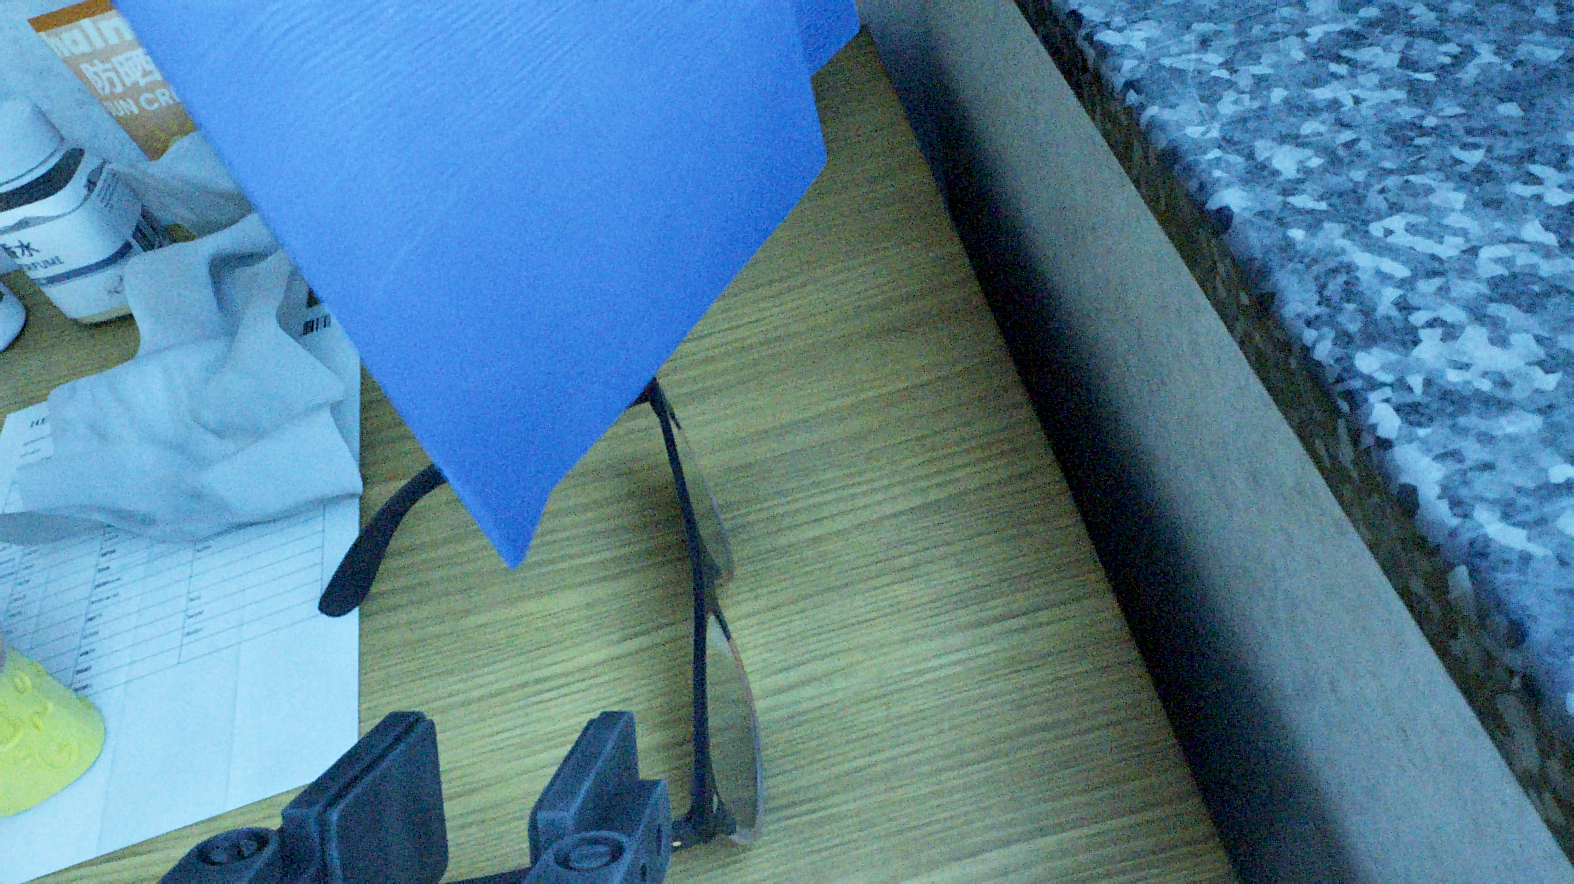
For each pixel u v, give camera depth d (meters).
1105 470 0.423
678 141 0.110
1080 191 0.354
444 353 0.087
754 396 0.392
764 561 0.344
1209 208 0.172
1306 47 0.191
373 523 0.352
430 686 0.341
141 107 0.457
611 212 0.102
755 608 0.334
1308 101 0.181
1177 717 0.410
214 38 0.064
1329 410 0.146
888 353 0.391
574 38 0.093
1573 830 0.114
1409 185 0.164
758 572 0.342
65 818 0.338
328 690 0.348
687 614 0.338
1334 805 0.269
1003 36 0.401
